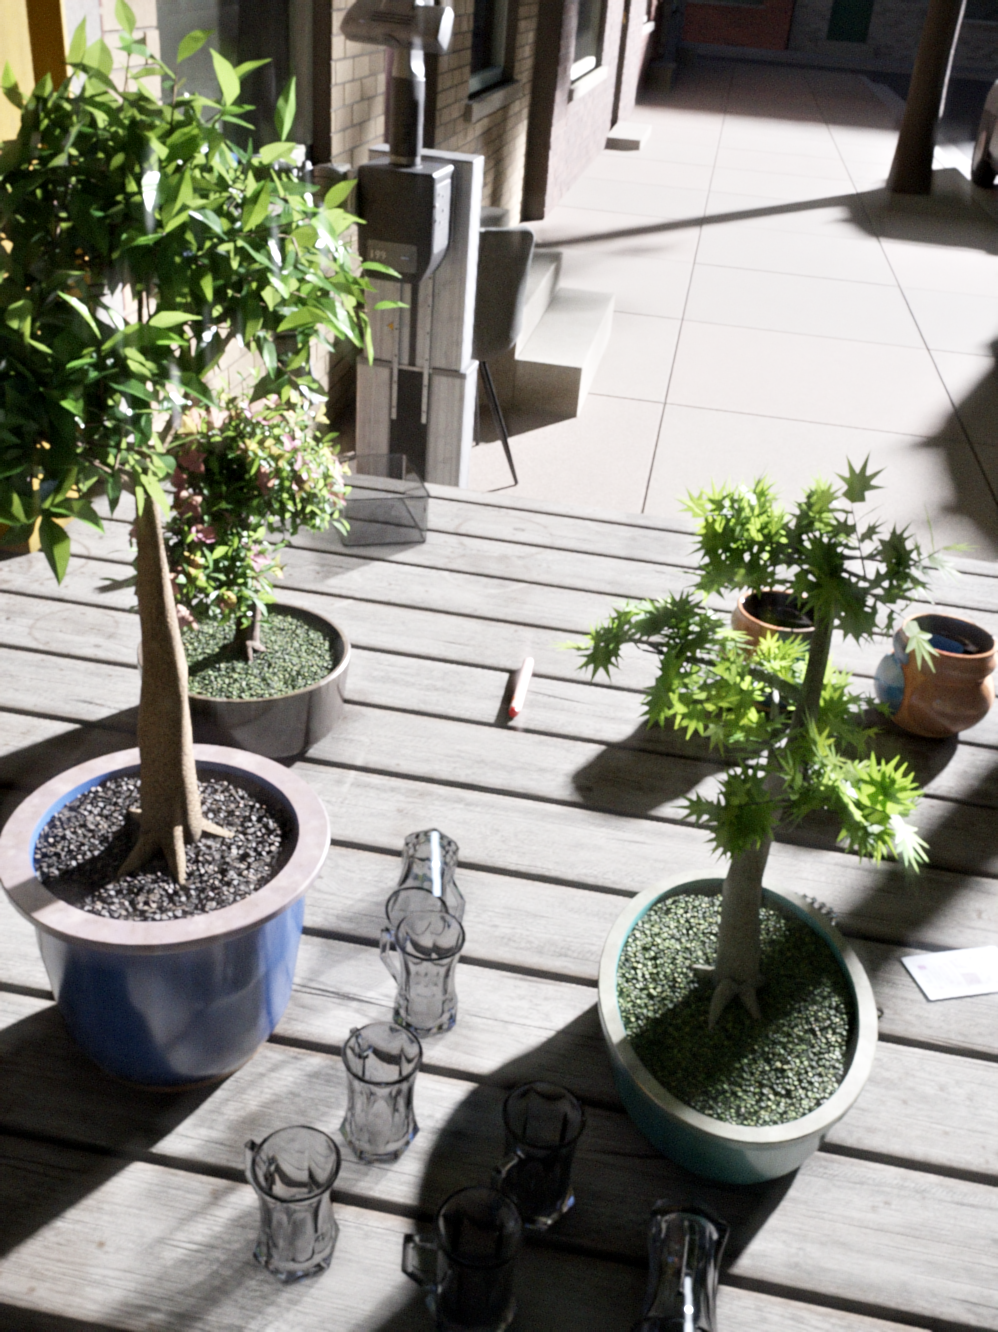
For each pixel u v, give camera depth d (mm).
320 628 1618
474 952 1261
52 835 1041
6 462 664
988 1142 1106
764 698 1678
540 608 1933
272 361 790
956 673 1619
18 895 964
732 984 1104
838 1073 1055
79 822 1060
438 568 2032
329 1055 1132
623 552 2140
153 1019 998
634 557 2126
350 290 818
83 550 1983
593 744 1624
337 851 1383
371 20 2319
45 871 1004
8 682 1630
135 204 720
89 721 1568
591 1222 1004
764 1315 947
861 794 833
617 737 1630
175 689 970
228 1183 1009
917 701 1646
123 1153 1033
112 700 1612
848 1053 1076
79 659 1703
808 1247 1000
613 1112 1101
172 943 932
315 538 2090
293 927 1054
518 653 1804
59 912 951
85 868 1008
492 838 1424
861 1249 1003
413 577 1992
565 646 970
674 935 1186
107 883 995
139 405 704
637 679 1766
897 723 1713
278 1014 1098
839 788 827
